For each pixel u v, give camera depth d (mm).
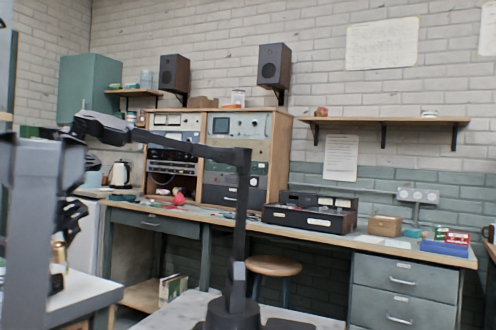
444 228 1766
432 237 1821
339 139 2266
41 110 3075
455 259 1405
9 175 365
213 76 2746
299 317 970
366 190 2153
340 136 2264
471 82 1936
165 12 2994
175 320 900
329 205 1922
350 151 2232
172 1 2964
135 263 2809
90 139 3403
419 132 2055
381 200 2141
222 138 2335
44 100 3092
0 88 1225
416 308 1481
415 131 2062
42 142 406
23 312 335
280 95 2463
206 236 2020
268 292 2479
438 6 2021
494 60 1889
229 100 2670
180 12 2917
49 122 3144
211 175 2368
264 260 2031
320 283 2304
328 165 2296
